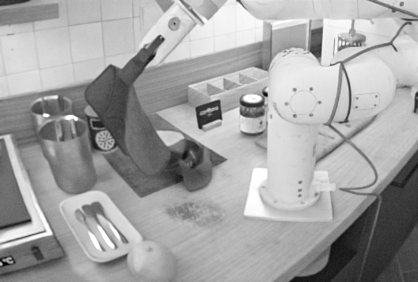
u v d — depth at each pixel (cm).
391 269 126.3
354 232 79.6
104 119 55.4
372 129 98.0
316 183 64.6
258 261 47.7
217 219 58.0
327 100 51.1
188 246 49.4
